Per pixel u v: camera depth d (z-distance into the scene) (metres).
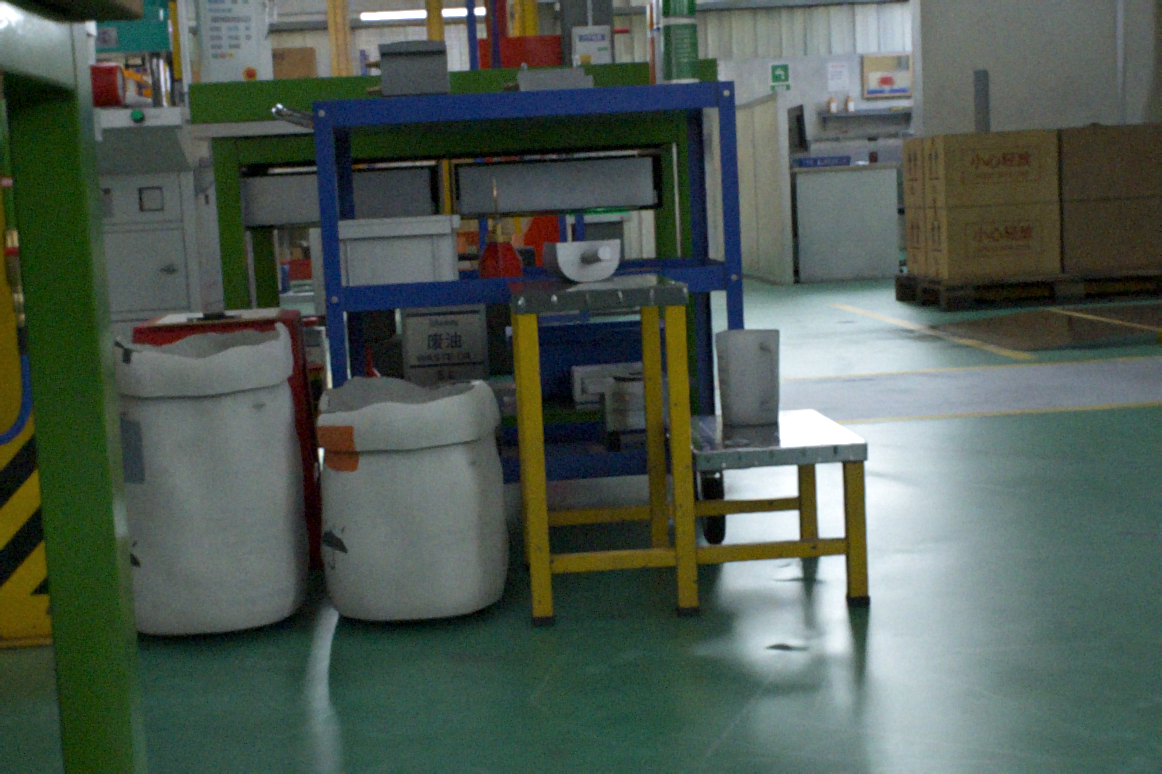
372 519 2.599
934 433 4.383
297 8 14.894
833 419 4.743
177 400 2.571
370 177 3.576
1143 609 2.529
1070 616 2.511
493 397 2.711
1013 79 9.642
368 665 2.443
